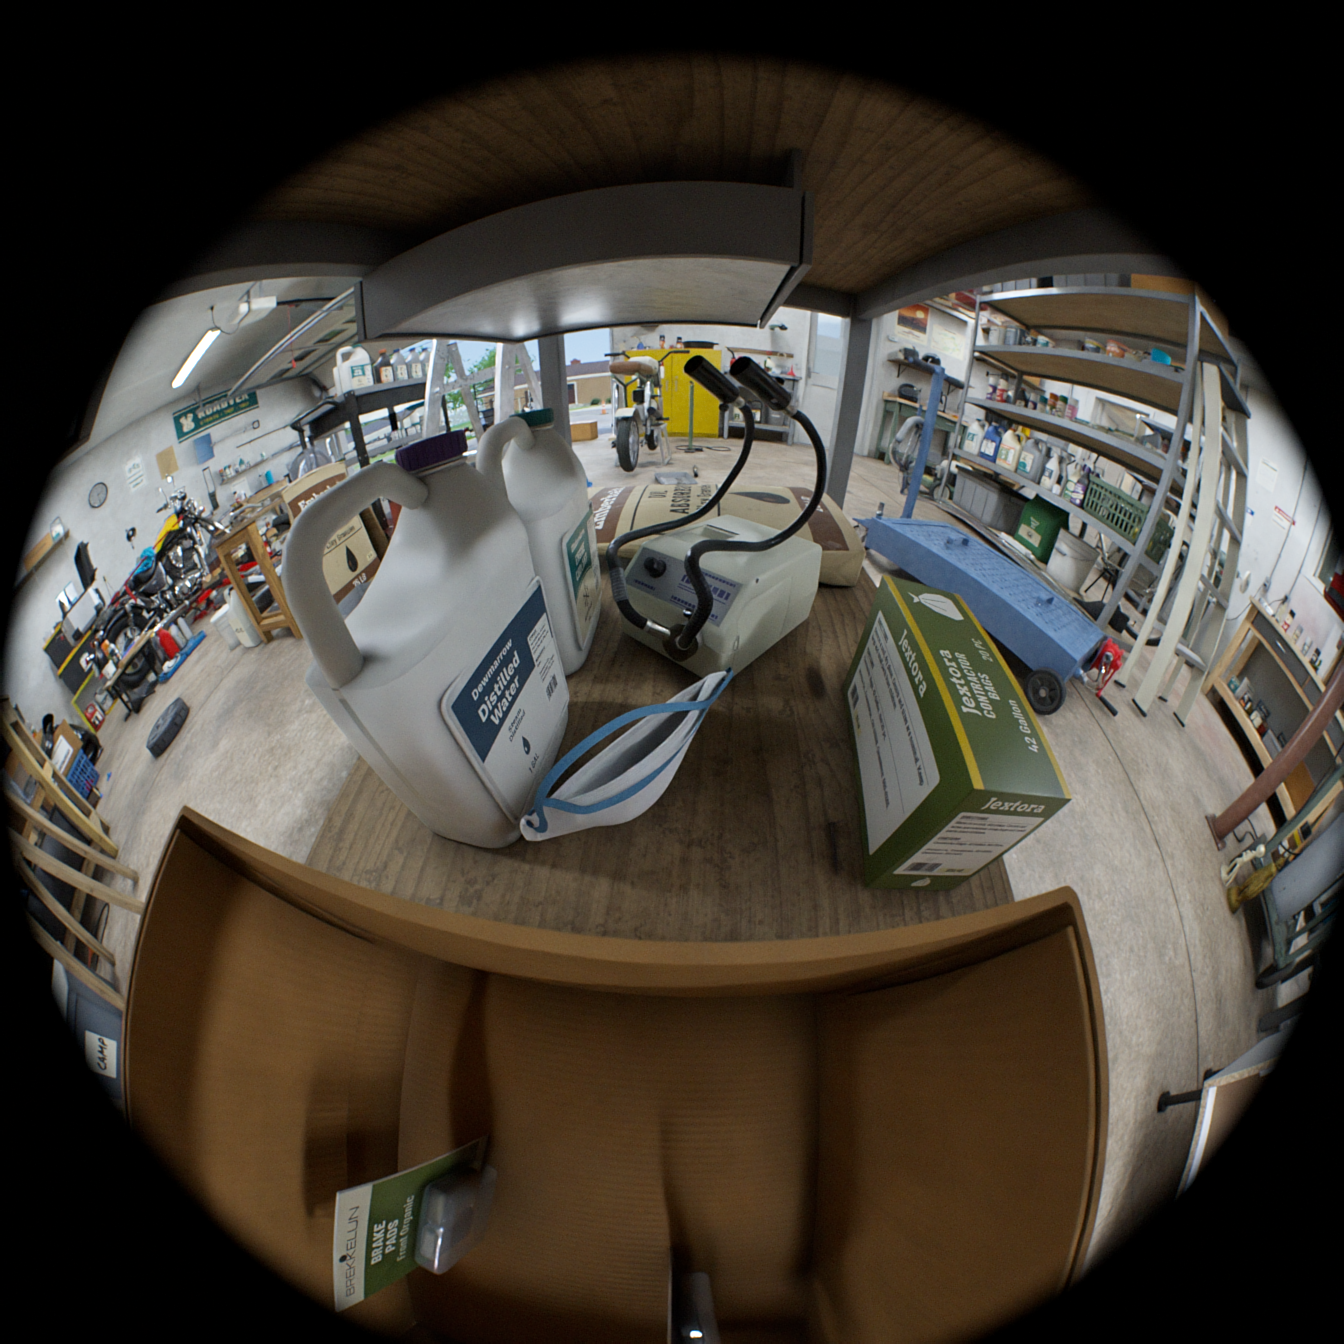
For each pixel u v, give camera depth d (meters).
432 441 0.159
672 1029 0.202
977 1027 0.070
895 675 0.278
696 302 0.318
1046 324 0.693
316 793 0.554
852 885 0.274
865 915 0.257
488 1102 0.153
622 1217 0.103
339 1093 0.089
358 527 1.026
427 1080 0.154
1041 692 0.702
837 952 0.057
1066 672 0.646
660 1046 0.194
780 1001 0.214
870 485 2.352
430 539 0.194
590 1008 0.209
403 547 0.197
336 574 0.965
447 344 0.678
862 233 0.164
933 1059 0.083
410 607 0.186
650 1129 0.153
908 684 0.253
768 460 2.653
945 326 2.175
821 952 0.057
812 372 3.221
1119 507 0.728
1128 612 1.580
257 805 0.512
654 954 0.057
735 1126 0.155
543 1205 0.103
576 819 0.242
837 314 0.445
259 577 1.208
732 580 0.357
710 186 0.092
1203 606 0.502
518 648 0.255
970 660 0.231
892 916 0.254
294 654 0.893
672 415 3.481
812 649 0.475
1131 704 0.799
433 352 0.663
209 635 1.182
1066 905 0.056
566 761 0.202
